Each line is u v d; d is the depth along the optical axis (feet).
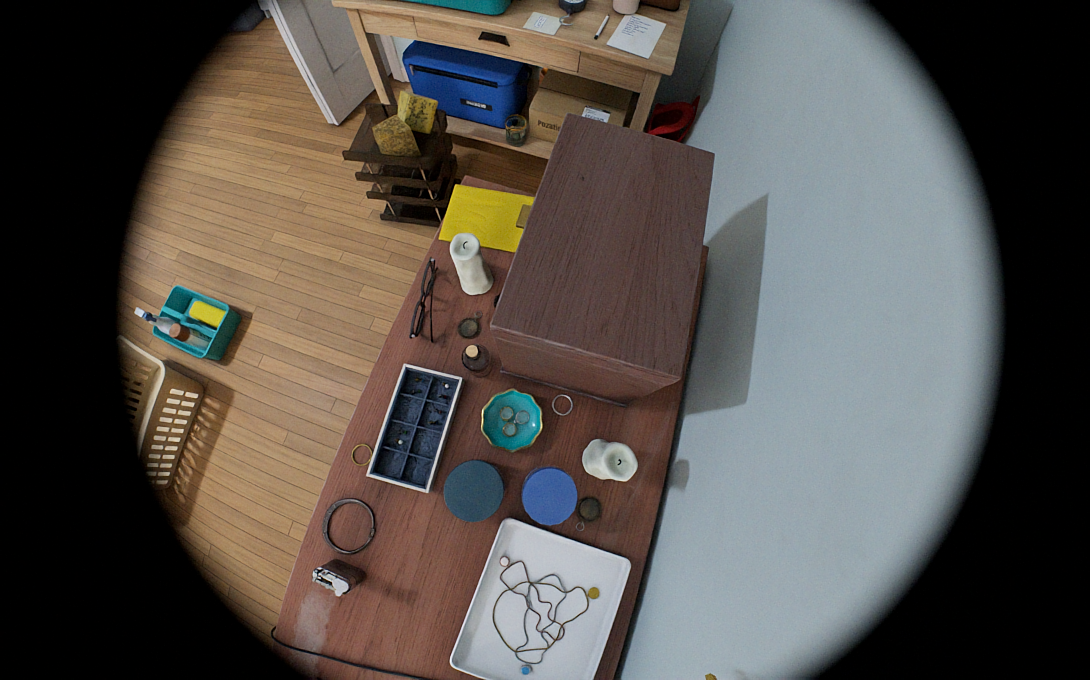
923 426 0.654
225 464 4.140
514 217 2.260
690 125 4.613
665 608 1.450
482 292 2.082
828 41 1.449
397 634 1.538
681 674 1.136
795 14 1.906
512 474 1.812
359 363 4.687
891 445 0.720
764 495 1.108
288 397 4.476
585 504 1.787
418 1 3.399
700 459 1.641
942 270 0.703
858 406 0.854
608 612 1.625
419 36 3.811
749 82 2.552
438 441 1.769
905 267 0.818
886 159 0.965
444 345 1.992
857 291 0.975
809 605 0.766
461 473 1.654
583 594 1.648
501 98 4.644
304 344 4.706
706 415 1.729
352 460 1.767
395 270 5.129
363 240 5.241
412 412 1.849
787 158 1.642
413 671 1.487
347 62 5.344
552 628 1.590
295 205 5.352
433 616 1.579
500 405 1.888
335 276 5.038
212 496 3.997
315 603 1.544
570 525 1.756
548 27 3.413
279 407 4.427
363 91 5.941
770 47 2.252
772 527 1.016
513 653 1.542
